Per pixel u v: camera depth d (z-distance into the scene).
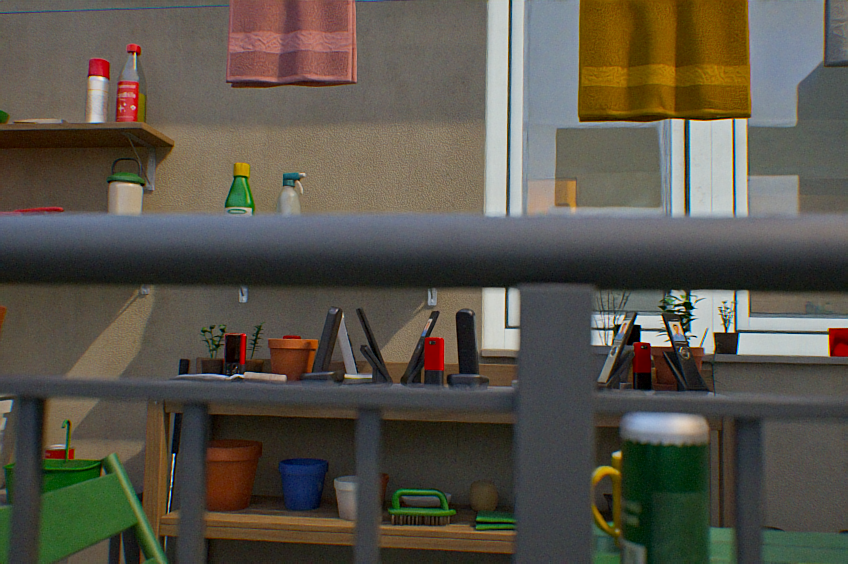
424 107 2.246
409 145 2.242
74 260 0.433
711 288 0.402
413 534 1.823
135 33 2.370
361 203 2.246
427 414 1.841
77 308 2.324
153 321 2.293
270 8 1.772
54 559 0.787
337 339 2.224
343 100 2.276
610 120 1.801
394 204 2.234
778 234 0.389
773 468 2.059
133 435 2.273
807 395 2.062
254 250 0.420
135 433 2.273
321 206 2.259
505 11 2.372
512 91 2.375
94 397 0.430
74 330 2.320
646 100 1.753
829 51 1.738
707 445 0.591
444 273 0.411
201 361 2.087
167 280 0.435
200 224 0.429
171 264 0.427
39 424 0.447
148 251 0.427
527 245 0.402
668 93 1.763
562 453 0.393
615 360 1.830
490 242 0.405
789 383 2.070
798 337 2.200
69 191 2.356
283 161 2.283
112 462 0.972
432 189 2.224
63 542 0.812
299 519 1.900
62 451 2.110
